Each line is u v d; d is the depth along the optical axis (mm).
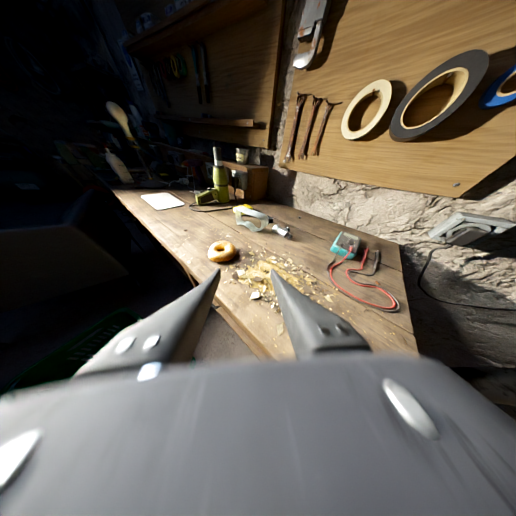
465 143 355
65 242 682
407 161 414
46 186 2037
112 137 1067
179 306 66
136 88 1231
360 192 549
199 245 400
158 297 1134
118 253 914
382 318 275
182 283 1259
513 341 502
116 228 1048
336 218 646
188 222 500
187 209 587
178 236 425
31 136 2033
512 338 500
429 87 340
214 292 100
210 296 89
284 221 590
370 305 292
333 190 596
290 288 88
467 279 488
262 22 482
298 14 457
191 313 63
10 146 1984
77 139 2254
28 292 727
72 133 2209
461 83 311
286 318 78
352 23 379
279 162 659
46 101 2007
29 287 717
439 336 634
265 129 625
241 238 451
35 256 660
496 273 449
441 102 350
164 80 904
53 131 2111
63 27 1518
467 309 529
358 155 471
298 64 441
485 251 442
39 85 1948
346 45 396
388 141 418
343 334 54
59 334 906
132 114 1305
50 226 640
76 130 2221
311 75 459
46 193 2076
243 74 583
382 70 377
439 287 542
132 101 1337
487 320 515
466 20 309
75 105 2139
